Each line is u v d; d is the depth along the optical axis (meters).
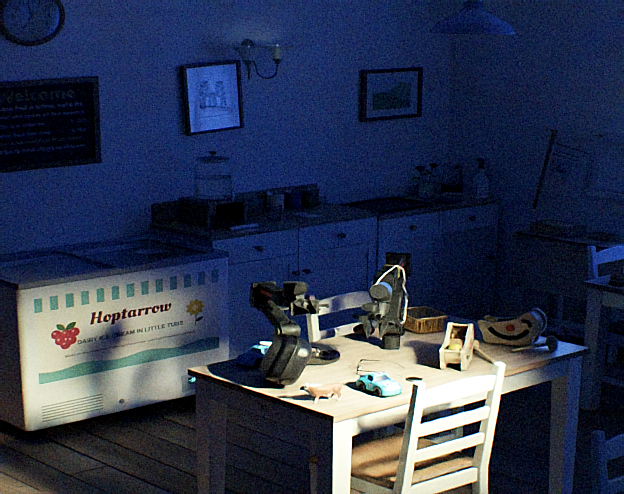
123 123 6.661
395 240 7.405
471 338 4.959
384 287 4.846
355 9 7.412
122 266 6.077
